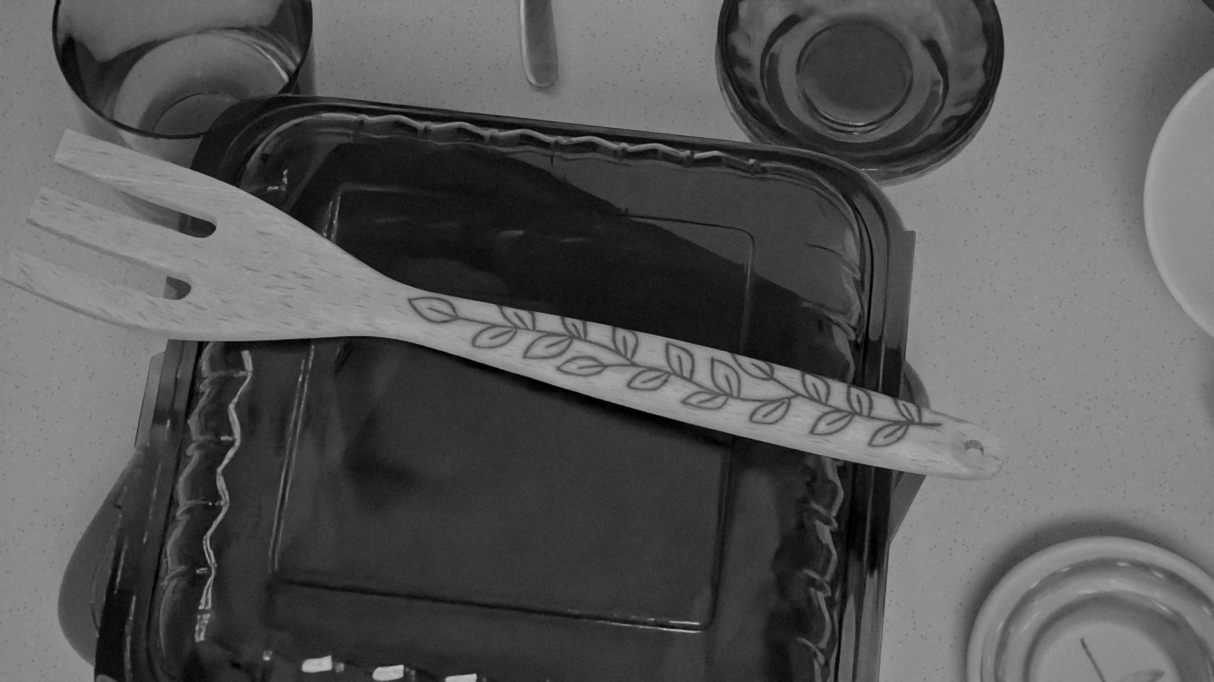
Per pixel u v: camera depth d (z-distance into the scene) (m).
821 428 0.887
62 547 1.030
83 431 1.047
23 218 1.079
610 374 0.898
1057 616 1.016
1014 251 1.079
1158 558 1.011
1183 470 1.047
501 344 0.904
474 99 1.100
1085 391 1.058
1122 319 1.069
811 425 0.887
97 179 0.934
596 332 0.904
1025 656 1.010
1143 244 1.081
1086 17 1.117
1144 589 1.017
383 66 1.105
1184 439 1.052
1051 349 1.065
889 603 1.027
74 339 1.060
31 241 1.075
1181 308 1.071
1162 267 1.018
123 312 0.915
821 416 0.888
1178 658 1.011
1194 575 1.008
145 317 0.915
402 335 0.911
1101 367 1.062
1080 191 1.089
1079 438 1.051
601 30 1.112
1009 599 1.007
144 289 1.068
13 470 1.041
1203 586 1.007
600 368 0.899
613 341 0.902
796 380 0.893
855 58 1.082
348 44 1.108
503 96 1.101
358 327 0.912
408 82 1.102
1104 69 1.109
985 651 0.999
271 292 0.917
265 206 0.931
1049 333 1.067
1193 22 1.117
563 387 0.904
